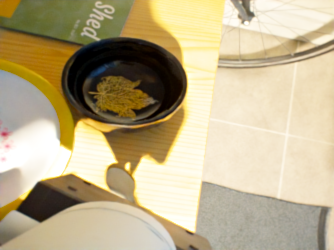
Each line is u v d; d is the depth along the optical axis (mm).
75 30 588
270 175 1334
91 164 509
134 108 538
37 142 492
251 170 1334
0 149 498
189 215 496
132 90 549
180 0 642
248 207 1272
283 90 1485
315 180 1345
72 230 156
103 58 546
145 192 502
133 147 525
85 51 516
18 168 488
